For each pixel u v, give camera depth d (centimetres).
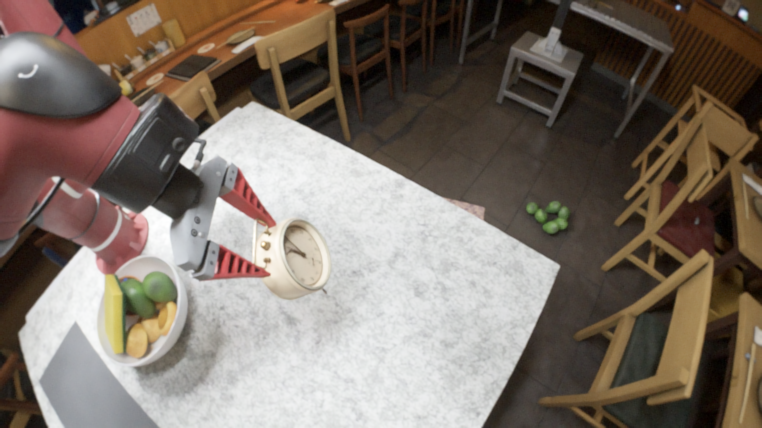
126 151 18.4
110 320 44.5
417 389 52.5
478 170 174.2
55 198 38.7
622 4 161.4
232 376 52.9
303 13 138.3
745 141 92.5
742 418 40.8
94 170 17.0
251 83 152.7
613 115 210.7
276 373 53.7
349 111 203.7
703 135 84.3
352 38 147.2
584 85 232.6
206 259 26.8
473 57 247.7
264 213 38.4
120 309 44.7
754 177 85.2
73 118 14.3
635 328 81.5
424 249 68.1
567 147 186.8
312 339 57.5
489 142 187.1
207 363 53.9
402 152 181.7
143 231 69.7
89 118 15.3
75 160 15.6
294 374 53.8
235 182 35.5
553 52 167.6
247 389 51.7
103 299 51.1
